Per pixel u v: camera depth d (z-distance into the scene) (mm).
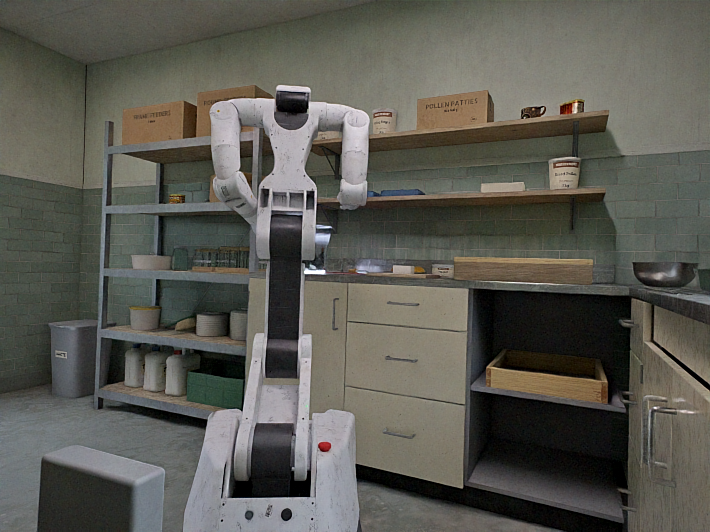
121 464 554
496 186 2160
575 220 2208
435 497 1932
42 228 3432
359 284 1999
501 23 2376
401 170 2577
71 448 597
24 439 2433
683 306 823
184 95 3276
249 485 1478
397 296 1924
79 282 3692
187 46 3271
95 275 3618
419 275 1927
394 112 2448
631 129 2126
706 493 671
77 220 3665
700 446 703
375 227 2638
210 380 2646
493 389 1795
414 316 1892
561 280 1753
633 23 2135
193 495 1416
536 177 2284
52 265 3503
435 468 1843
